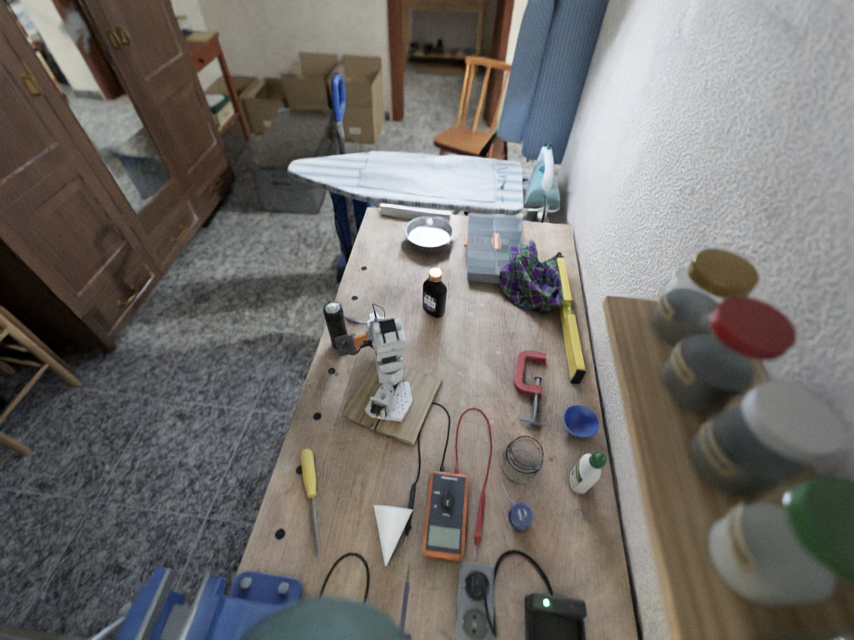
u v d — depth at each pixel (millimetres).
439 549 719
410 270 1212
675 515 378
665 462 409
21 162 1515
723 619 329
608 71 1190
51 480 1675
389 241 1293
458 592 693
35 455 1739
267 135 2795
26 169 1529
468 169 1594
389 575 723
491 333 1067
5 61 1424
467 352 1028
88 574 1471
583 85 1480
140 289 2153
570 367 986
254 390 1951
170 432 1813
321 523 774
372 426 885
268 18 3225
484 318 1099
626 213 949
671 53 809
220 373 2008
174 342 2121
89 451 1754
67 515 1593
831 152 427
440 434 890
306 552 744
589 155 1291
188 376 1994
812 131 454
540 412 927
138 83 1993
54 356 1873
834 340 402
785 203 481
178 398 1919
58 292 1702
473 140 2604
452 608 694
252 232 2689
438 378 979
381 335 724
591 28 1349
